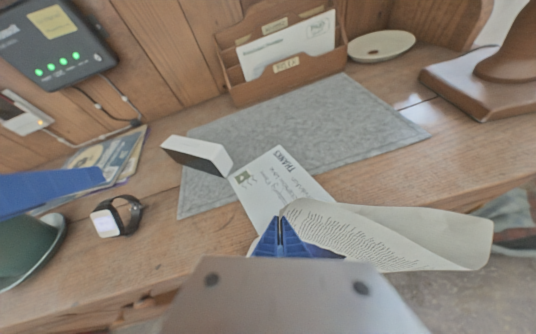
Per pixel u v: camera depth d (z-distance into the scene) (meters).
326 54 0.378
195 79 0.473
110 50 0.378
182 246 0.252
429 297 0.725
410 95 0.306
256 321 0.051
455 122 0.250
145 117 0.526
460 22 0.321
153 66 0.431
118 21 0.359
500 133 0.223
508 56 0.227
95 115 0.492
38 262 0.288
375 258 0.187
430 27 0.370
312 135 0.307
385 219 0.207
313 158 0.276
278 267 0.072
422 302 0.722
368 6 0.425
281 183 0.262
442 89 0.276
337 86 0.374
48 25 0.320
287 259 0.076
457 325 0.662
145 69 0.432
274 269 0.071
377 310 0.052
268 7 0.373
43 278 0.287
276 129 0.344
